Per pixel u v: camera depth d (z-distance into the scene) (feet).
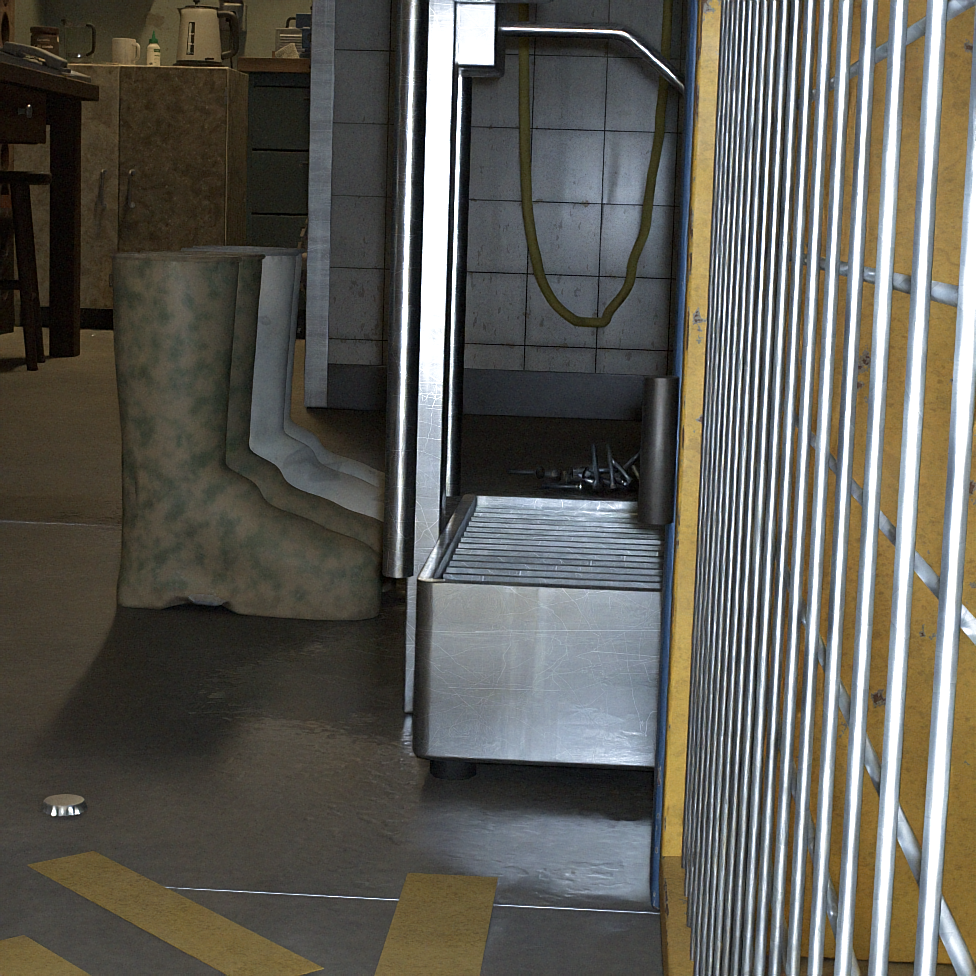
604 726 4.930
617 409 14.012
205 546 6.987
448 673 4.938
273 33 22.896
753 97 2.743
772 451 2.154
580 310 13.948
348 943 3.914
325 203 13.943
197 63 22.057
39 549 8.178
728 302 3.112
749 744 2.367
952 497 1.004
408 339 4.862
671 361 13.955
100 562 7.933
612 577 5.264
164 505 6.975
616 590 4.882
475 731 4.953
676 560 3.924
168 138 21.616
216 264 6.857
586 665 4.912
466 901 4.161
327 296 14.031
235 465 7.443
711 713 3.200
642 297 13.908
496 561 5.404
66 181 17.880
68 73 17.492
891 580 3.790
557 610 4.898
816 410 3.756
